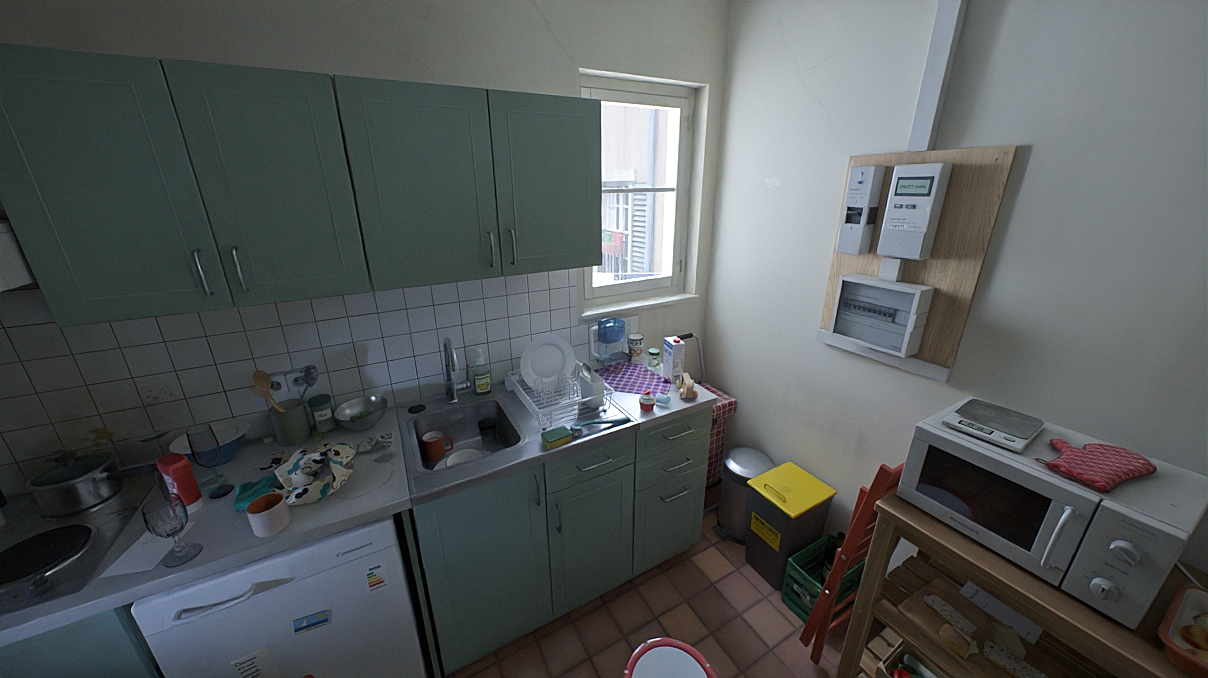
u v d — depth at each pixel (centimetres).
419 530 124.7
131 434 130.4
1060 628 90.7
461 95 119.9
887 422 159.3
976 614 125.1
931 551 111.3
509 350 185.0
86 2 103.6
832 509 186.7
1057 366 116.1
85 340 119.7
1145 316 101.3
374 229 118.8
